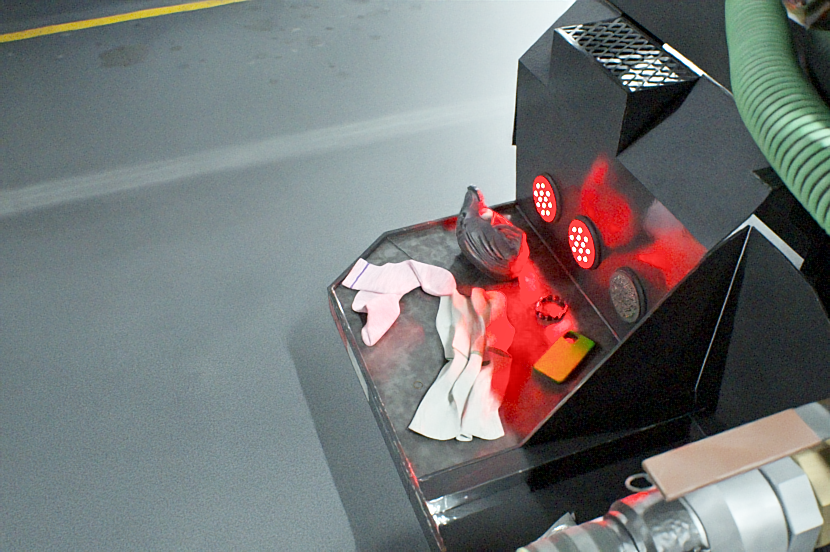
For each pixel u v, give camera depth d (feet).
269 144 10.213
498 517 4.946
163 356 7.578
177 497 6.454
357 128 10.457
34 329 7.865
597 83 5.239
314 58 11.891
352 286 6.244
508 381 5.551
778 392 4.636
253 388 7.276
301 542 6.148
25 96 11.217
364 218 9.070
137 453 6.773
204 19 12.934
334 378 7.348
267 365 7.476
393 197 9.350
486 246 6.107
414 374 5.611
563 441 5.168
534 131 6.310
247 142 10.255
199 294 8.196
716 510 2.833
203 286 8.283
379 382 5.563
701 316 4.914
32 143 10.325
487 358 5.687
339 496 6.440
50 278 8.410
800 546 2.916
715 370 5.183
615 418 5.296
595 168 5.543
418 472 5.022
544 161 6.275
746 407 4.965
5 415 7.089
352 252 8.641
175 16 13.036
